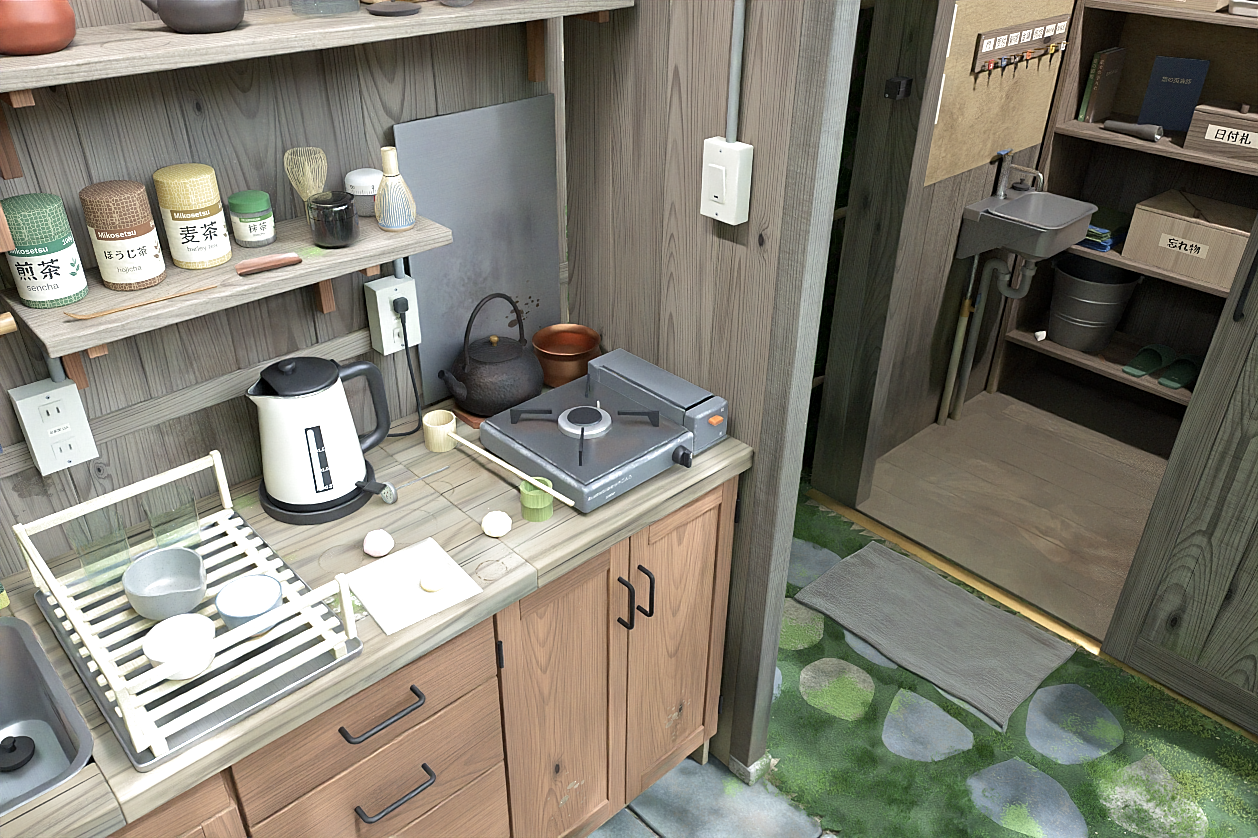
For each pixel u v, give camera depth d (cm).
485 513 153.7
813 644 246.7
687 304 171.8
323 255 136.9
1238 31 290.5
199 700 119.9
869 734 222.5
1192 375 316.9
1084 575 270.4
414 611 134.1
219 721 117.1
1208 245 288.9
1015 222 283.6
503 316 186.5
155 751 111.8
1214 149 280.1
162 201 127.7
